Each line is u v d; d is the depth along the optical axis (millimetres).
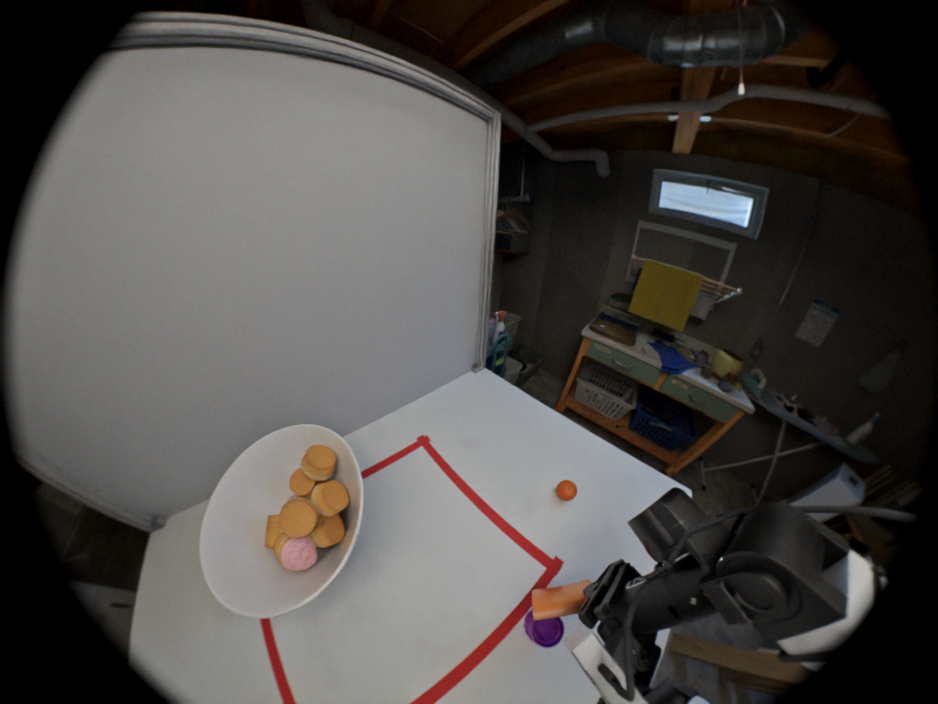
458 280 552
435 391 668
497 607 157
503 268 2107
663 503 96
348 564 190
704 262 750
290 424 329
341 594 138
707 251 709
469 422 557
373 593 156
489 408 610
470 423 553
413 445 471
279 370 286
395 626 114
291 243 230
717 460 845
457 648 94
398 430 509
